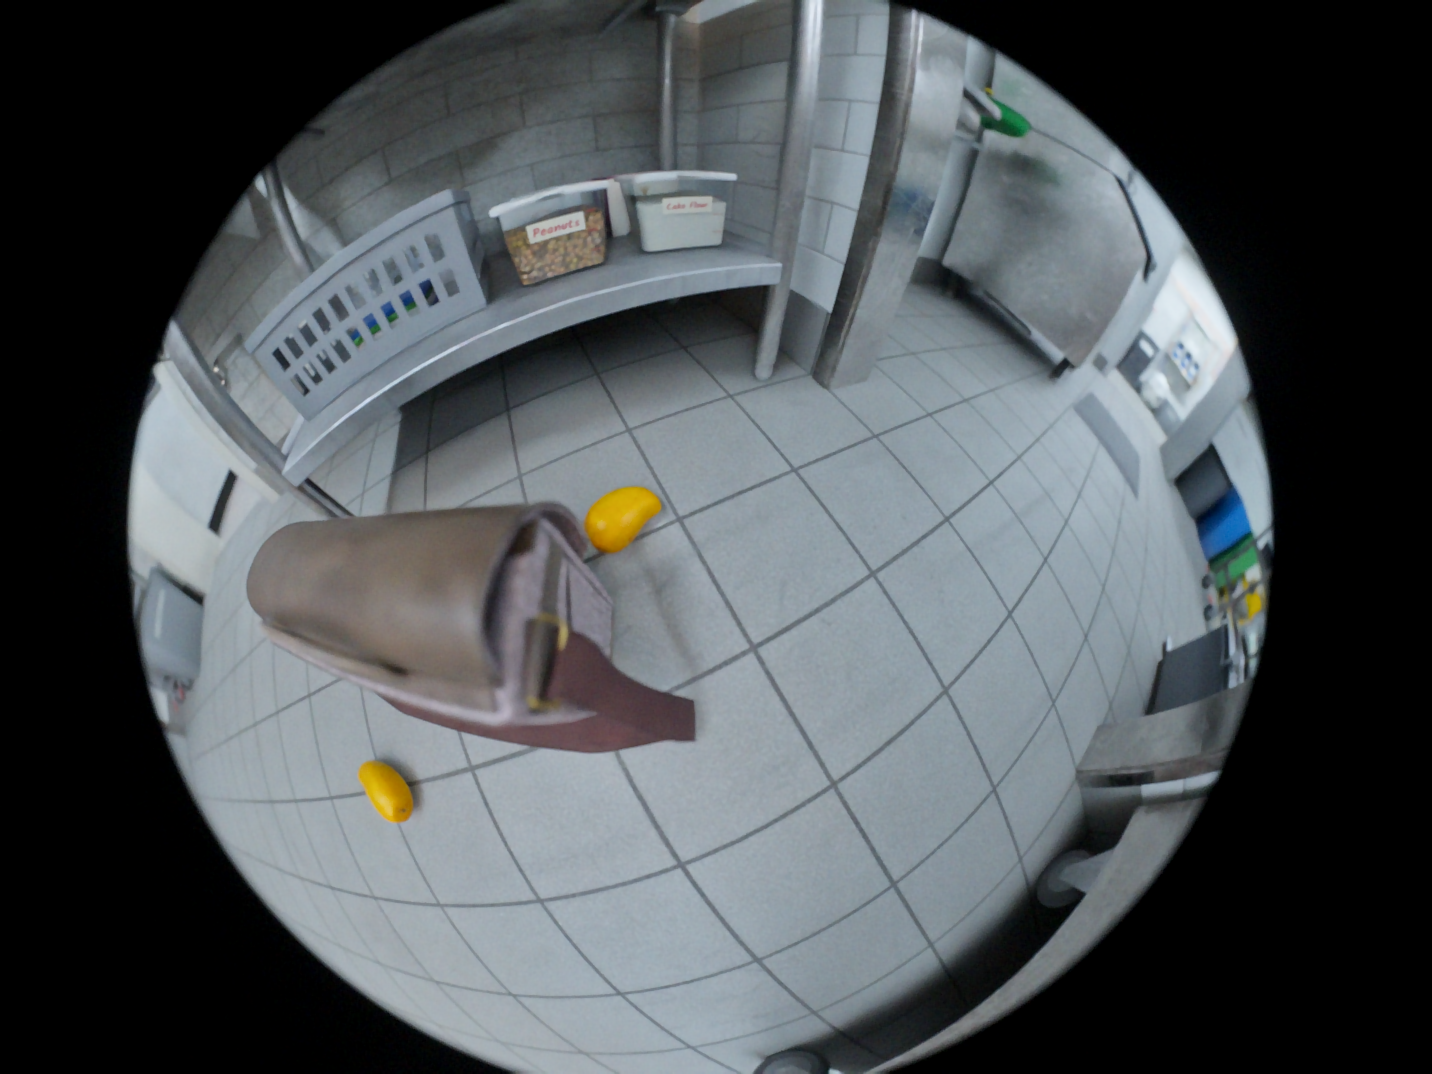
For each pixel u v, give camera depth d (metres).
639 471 0.494
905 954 0.139
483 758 0.298
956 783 0.277
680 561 0.427
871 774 0.299
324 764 0.230
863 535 0.447
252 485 0.379
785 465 0.502
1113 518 0.485
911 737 0.316
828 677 0.358
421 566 0.133
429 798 0.257
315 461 0.235
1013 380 0.731
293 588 0.117
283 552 0.133
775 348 0.528
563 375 0.617
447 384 0.636
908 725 0.323
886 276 0.381
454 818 0.251
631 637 0.380
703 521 0.454
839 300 0.444
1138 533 0.464
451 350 0.272
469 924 0.161
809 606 0.399
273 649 0.299
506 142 0.268
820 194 0.332
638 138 0.378
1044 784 0.240
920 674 0.353
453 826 0.244
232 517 0.465
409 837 0.217
